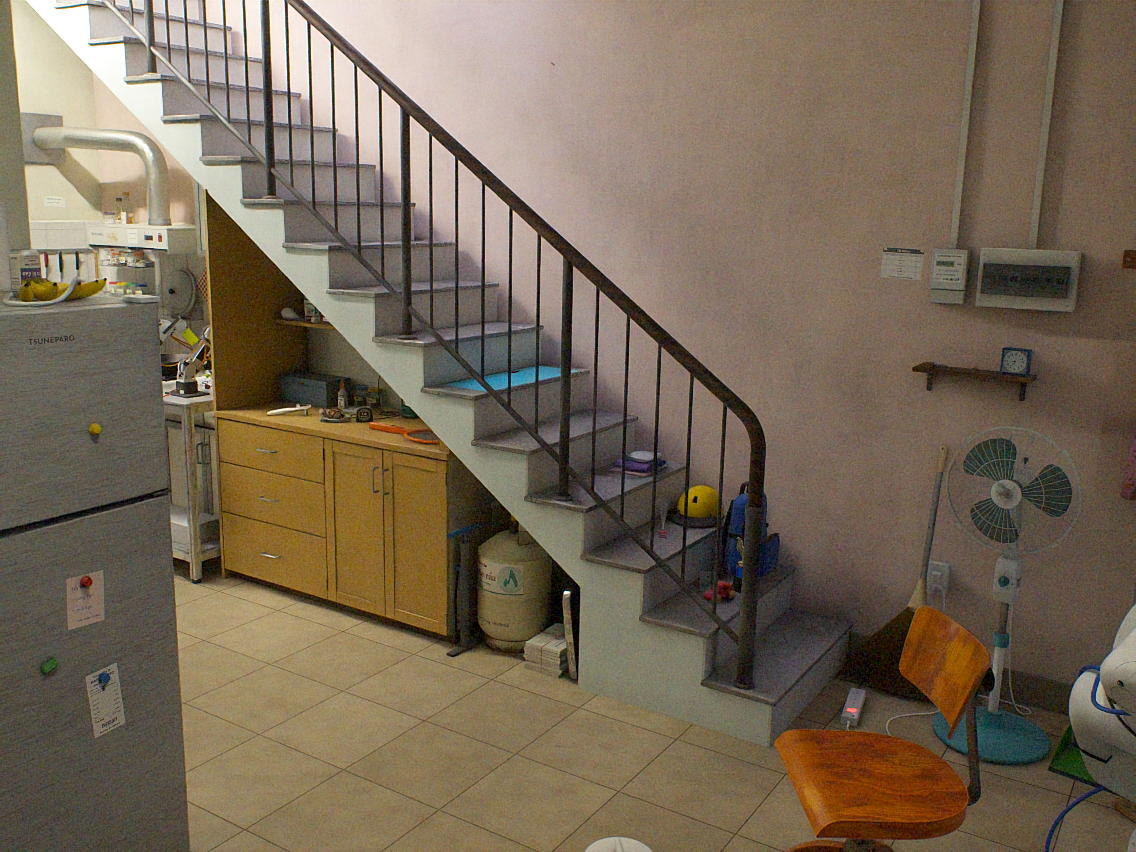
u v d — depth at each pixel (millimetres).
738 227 4237
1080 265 3583
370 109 5190
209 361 5207
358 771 3356
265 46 4358
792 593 4370
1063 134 3546
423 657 4208
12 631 2279
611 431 4437
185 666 4079
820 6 3917
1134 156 3444
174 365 5248
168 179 5858
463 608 4251
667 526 4209
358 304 4266
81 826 2489
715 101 4203
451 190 4998
